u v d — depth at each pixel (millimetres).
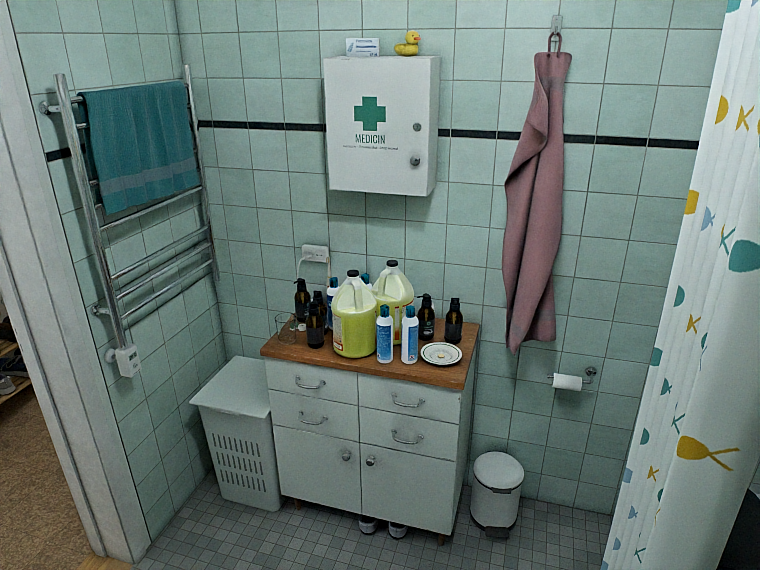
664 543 870
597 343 1878
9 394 2752
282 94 1848
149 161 1663
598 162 1634
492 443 2194
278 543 2062
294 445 1984
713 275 737
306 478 2040
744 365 706
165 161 1730
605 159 1625
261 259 2159
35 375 1640
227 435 2066
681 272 895
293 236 2071
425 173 1654
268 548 2041
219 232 2165
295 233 2061
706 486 796
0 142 1308
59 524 2134
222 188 2075
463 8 1570
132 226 1767
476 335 1903
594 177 1656
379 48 1640
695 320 817
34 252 1431
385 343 1702
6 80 1274
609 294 1794
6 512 2185
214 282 2282
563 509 2204
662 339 1003
